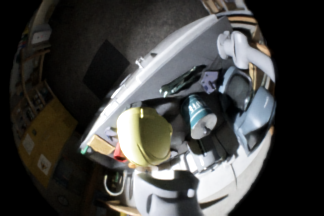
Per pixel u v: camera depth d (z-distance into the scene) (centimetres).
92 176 120.8
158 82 29.3
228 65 23.0
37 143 46.8
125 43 98.7
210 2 40.3
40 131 64.9
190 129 23.6
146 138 23.1
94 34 90.0
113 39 95.7
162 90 29.3
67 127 130.9
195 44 22.1
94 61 108.8
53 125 100.9
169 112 35.0
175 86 28.9
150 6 73.0
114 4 70.1
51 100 119.9
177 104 33.1
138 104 31.2
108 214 35.7
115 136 40.7
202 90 29.7
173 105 33.4
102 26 85.5
